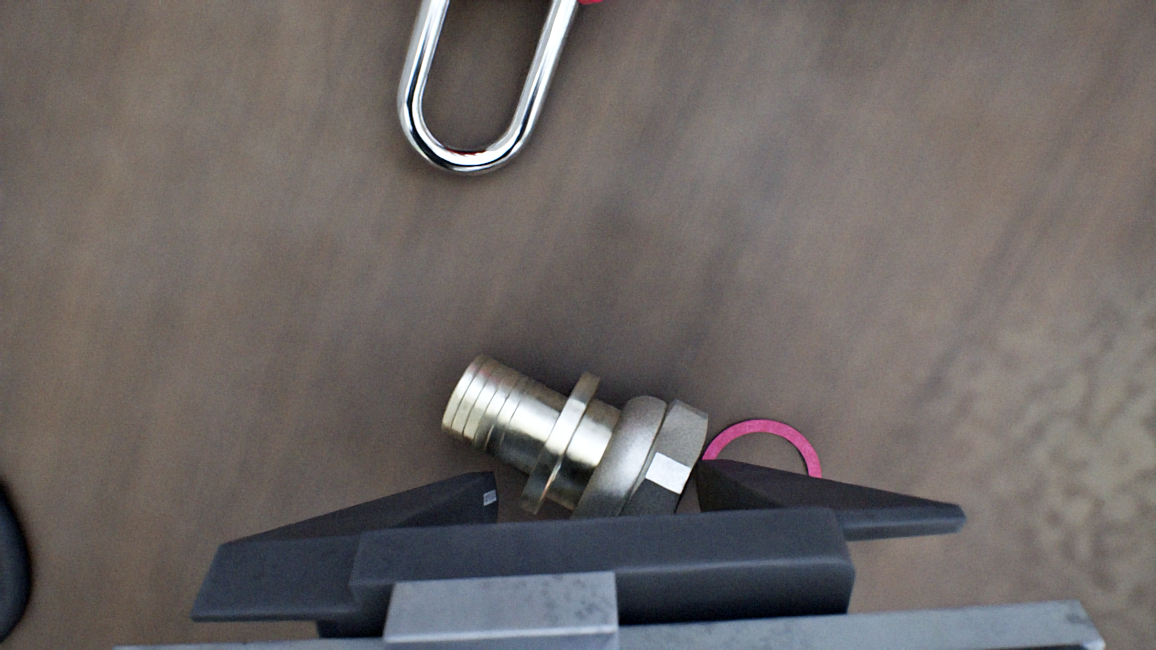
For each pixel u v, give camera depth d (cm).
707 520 8.3
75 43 18.8
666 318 18.8
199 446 20.2
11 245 19.8
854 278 18.3
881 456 18.9
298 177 18.9
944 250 18.0
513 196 18.6
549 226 18.6
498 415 16.8
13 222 19.7
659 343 18.9
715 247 18.4
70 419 20.4
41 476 20.7
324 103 18.6
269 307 19.5
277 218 19.1
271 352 19.7
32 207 19.6
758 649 7.6
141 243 19.5
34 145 19.3
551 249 18.7
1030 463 18.6
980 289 18.1
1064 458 18.5
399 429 19.7
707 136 18.1
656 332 18.8
